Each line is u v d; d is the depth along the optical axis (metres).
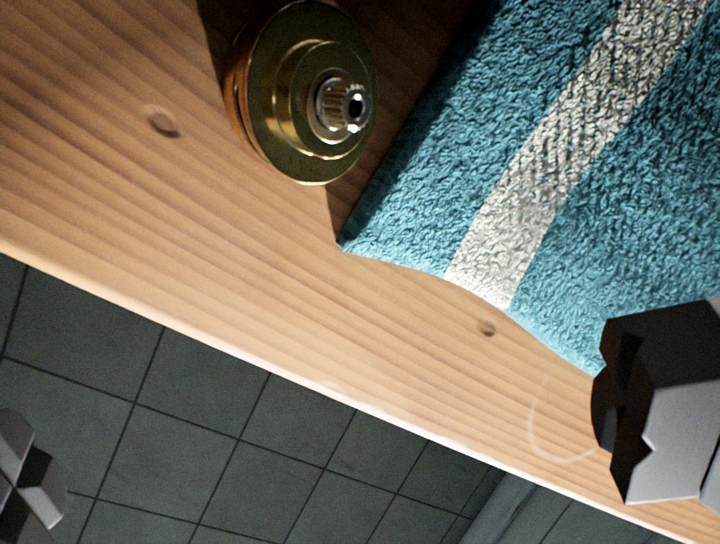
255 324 0.223
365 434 1.353
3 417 0.086
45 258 0.192
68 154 0.181
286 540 1.434
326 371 0.243
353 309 0.233
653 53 0.221
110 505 1.231
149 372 1.119
